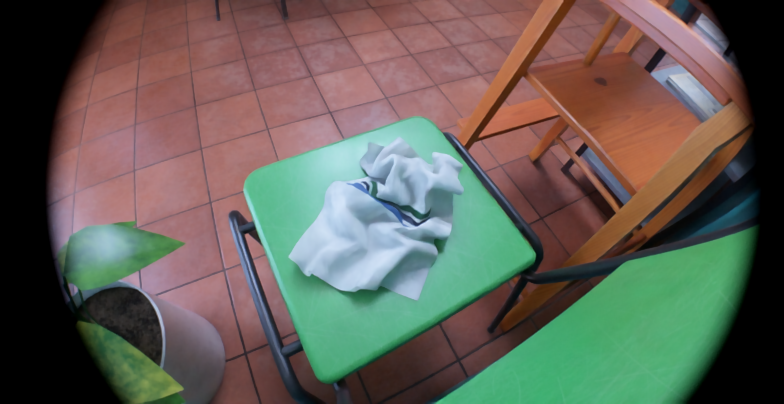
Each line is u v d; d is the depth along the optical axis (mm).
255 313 812
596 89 582
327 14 1650
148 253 396
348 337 391
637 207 432
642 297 205
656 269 235
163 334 501
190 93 1235
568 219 1073
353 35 1555
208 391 650
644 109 568
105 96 1190
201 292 823
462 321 855
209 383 648
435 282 441
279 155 1103
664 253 256
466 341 827
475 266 460
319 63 1406
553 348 210
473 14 1802
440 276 446
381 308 414
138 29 1478
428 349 808
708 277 170
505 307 707
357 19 1645
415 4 1799
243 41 1458
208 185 1008
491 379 214
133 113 1150
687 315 149
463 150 626
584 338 199
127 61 1325
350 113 1249
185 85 1259
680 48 302
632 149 500
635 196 431
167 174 1014
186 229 917
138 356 321
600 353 170
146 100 1194
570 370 170
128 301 549
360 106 1277
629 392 123
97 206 918
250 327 791
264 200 485
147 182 989
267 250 445
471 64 1512
